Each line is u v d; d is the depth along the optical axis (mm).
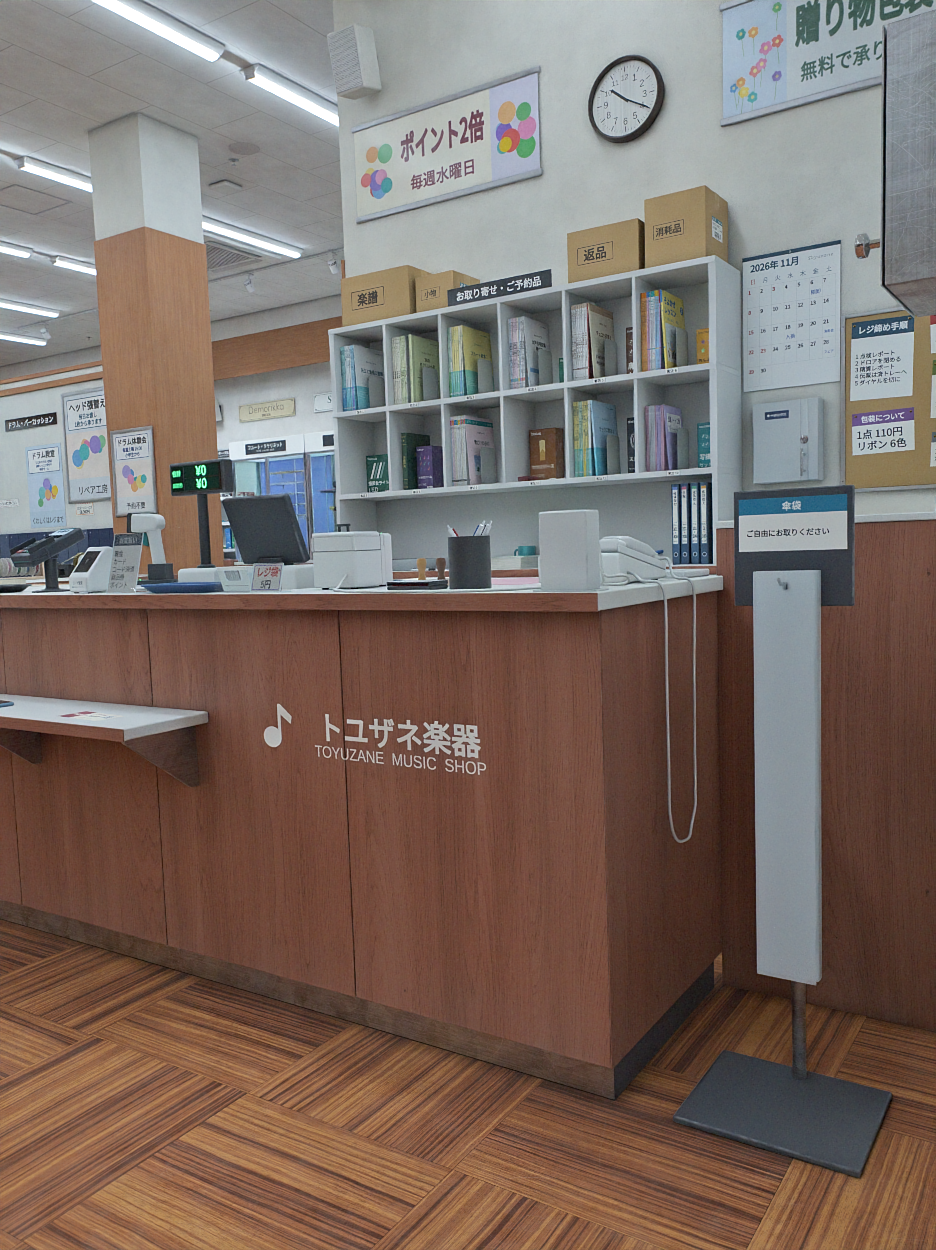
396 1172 1595
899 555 1938
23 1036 2097
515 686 1772
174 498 6492
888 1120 1692
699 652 2060
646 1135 1670
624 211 4135
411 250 4723
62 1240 1469
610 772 1710
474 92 4448
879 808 2001
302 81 5875
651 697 1853
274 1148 1671
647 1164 1594
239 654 2140
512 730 1784
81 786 2483
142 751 2116
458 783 1859
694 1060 1903
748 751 2136
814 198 3731
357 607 1896
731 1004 2124
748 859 2158
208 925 2274
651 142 4047
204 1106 1806
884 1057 1893
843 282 3702
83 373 7021
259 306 11170
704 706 2091
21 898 2670
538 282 4054
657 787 1885
